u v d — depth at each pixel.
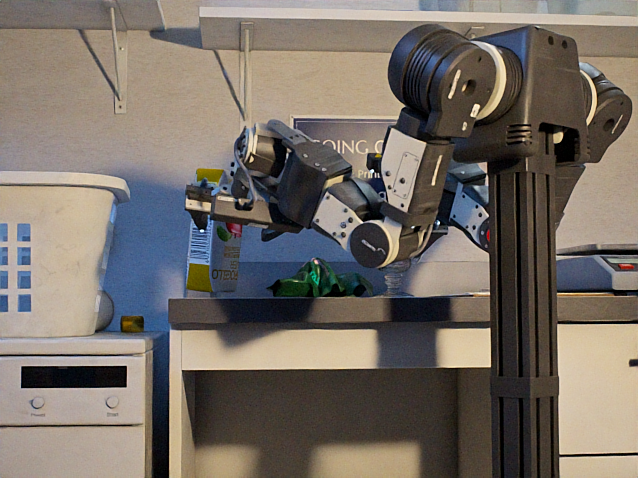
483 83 1.247
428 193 1.285
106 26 2.211
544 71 1.308
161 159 2.230
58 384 1.520
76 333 1.673
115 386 1.527
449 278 2.244
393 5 2.298
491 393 1.342
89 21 2.171
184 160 2.234
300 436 2.197
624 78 2.331
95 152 2.219
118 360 1.531
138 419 1.527
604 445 1.656
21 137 2.209
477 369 2.043
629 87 2.330
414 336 1.663
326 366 1.648
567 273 1.998
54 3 2.039
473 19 2.042
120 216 2.214
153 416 1.699
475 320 1.631
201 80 2.250
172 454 1.618
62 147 2.214
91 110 2.225
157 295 2.209
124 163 2.223
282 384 2.202
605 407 1.660
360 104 2.275
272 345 1.643
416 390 2.225
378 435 2.211
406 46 1.243
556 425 1.336
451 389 2.231
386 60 2.287
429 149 1.253
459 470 2.202
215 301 1.599
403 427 2.217
